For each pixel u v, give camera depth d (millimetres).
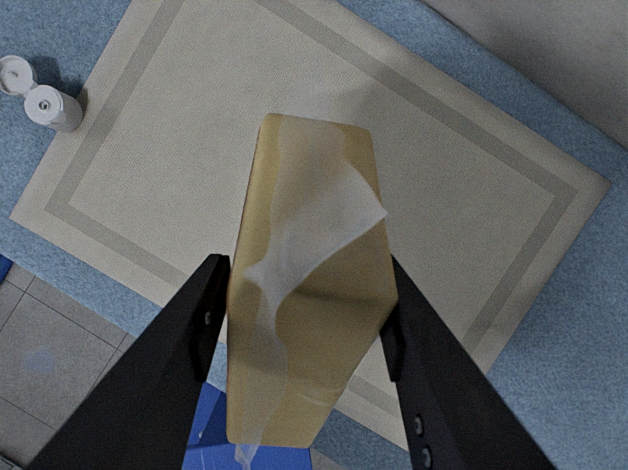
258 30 298
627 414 329
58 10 295
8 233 306
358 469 328
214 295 85
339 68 302
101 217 306
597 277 320
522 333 322
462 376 59
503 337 321
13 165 302
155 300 312
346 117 305
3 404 1210
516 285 318
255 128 304
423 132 307
